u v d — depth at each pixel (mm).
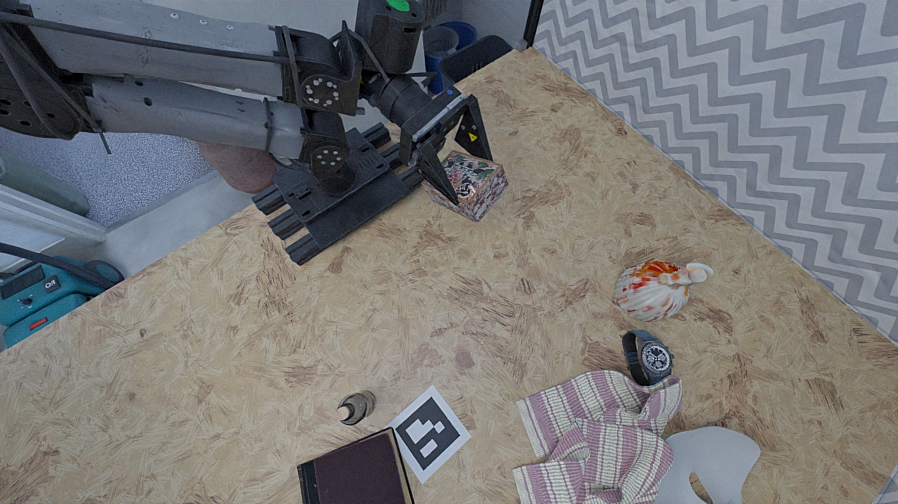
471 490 437
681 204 598
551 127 656
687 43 494
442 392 479
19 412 461
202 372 483
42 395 469
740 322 523
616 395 477
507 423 466
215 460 444
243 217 574
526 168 620
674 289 460
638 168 624
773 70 434
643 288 475
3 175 1220
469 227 574
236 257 548
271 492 432
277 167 1630
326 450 450
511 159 627
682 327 518
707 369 497
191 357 490
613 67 612
